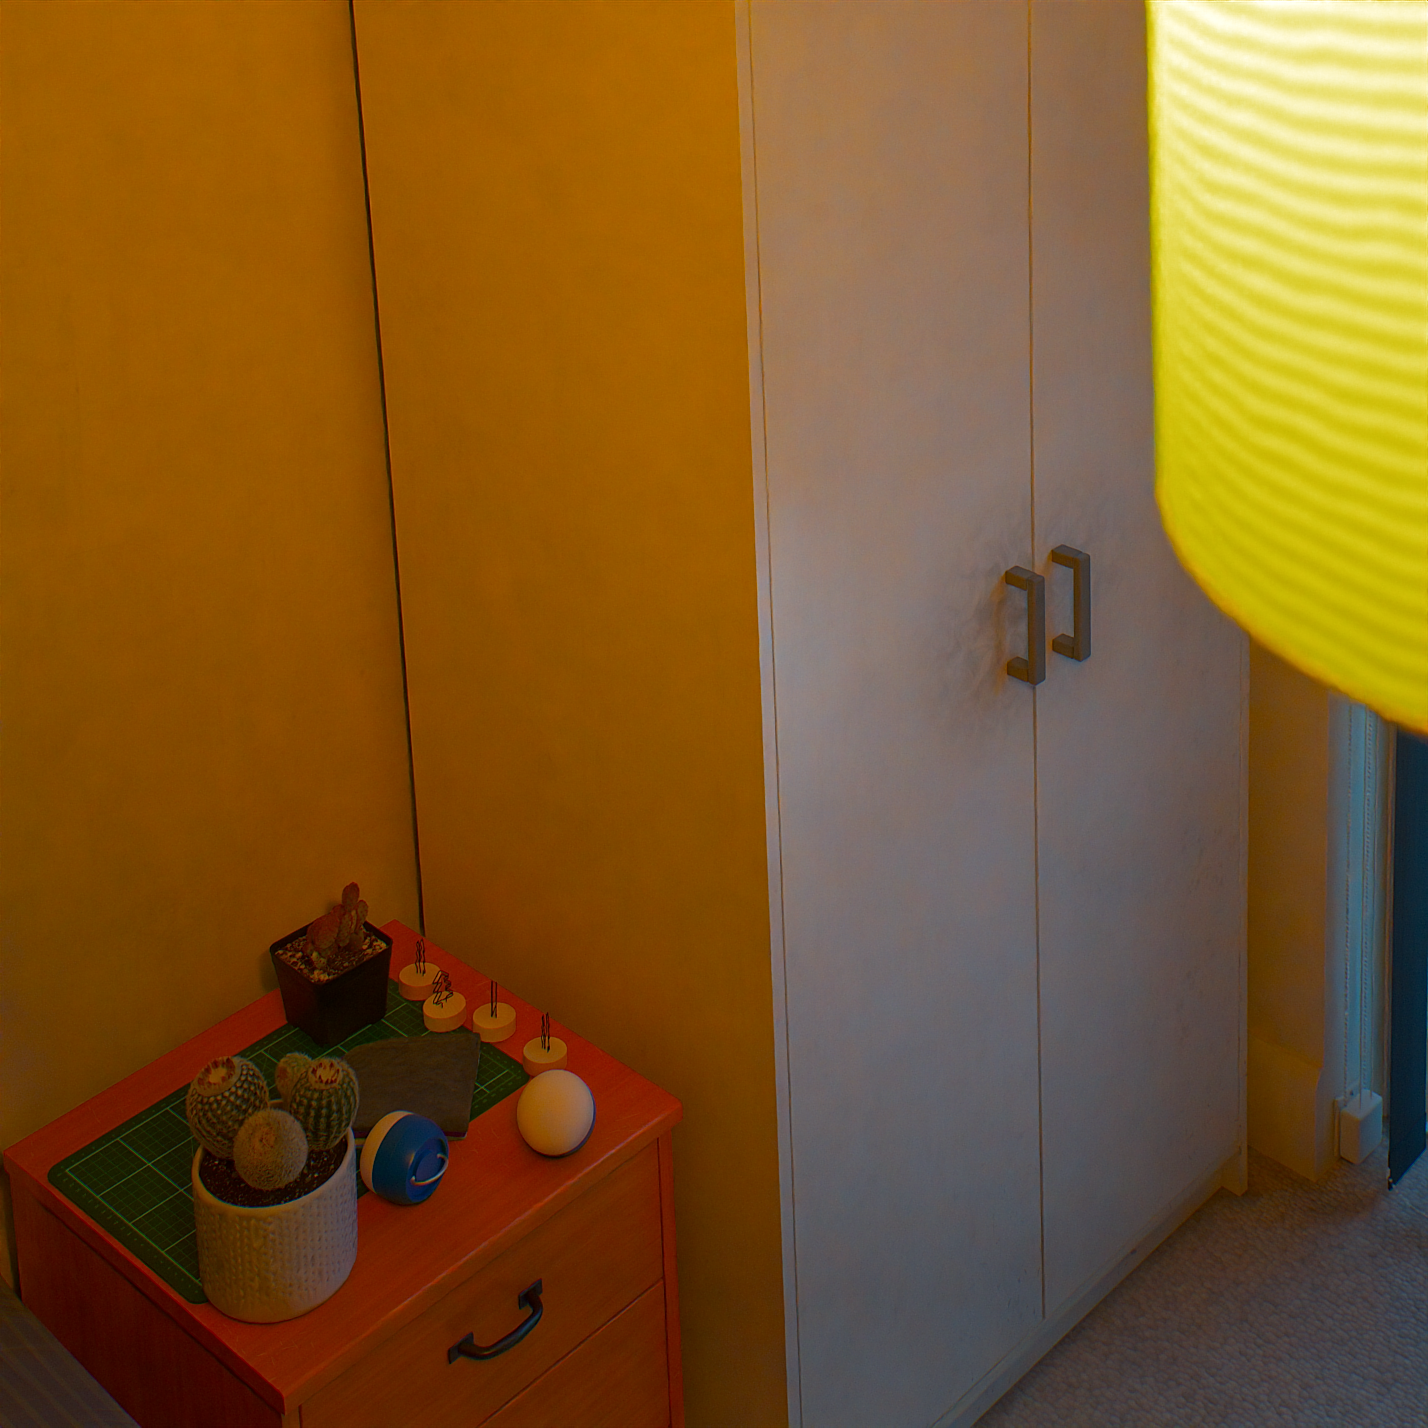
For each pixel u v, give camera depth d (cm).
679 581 221.5
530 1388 224.7
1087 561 244.5
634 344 218.3
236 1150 206.7
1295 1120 297.7
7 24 213.8
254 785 247.9
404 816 263.3
